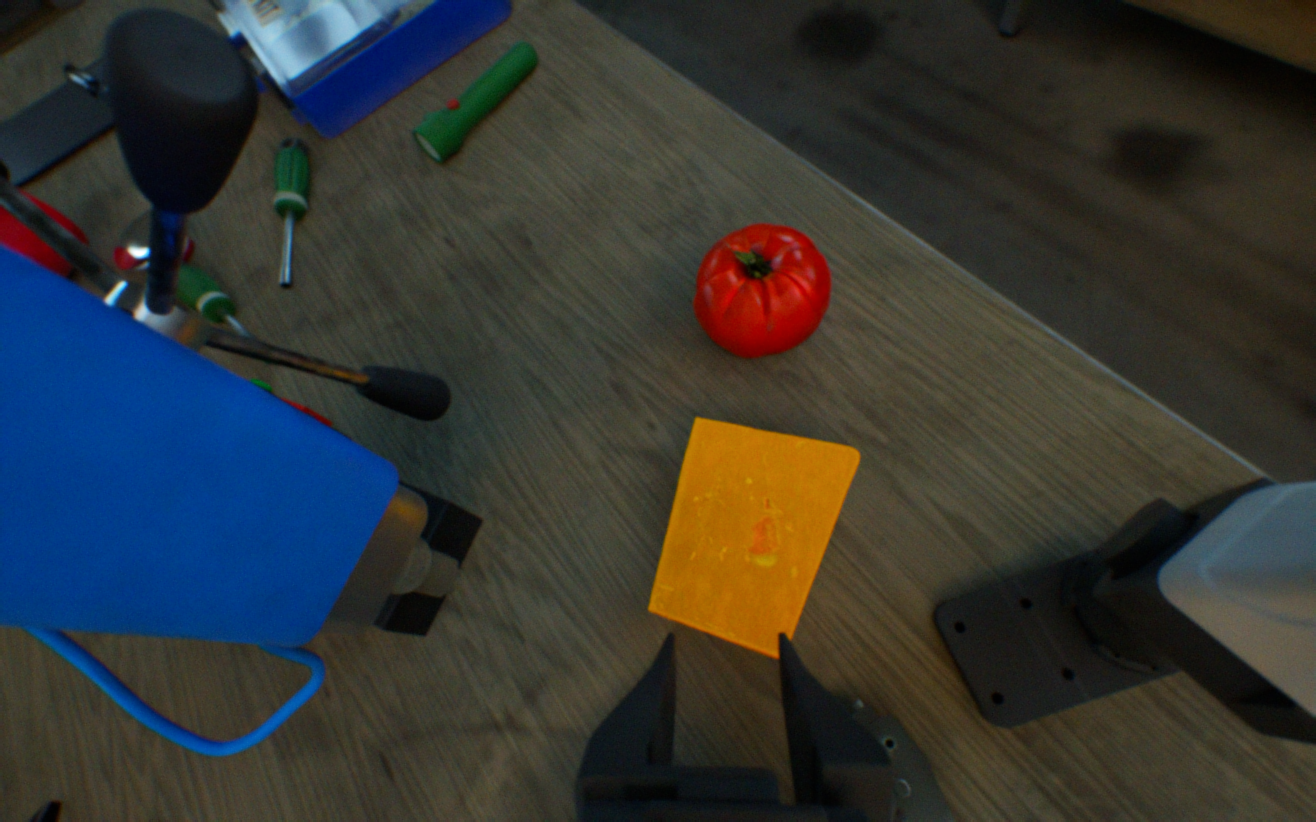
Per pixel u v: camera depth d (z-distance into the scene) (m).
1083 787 0.323
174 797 0.424
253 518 0.203
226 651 0.458
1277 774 0.310
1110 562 0.259
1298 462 1.064
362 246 0.595
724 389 0.455
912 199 1.430
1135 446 0.381
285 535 0.217
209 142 0.163
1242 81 1.367
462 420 0.493
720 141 0.549
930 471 0.401
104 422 0.156
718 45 1.769
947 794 0.333
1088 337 1.221
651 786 0.181
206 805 0.417
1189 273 1.228
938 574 0.376
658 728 0.208
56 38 0.891
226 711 0.440
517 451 0.471
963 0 1.634
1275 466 1.068
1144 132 1.370
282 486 0.210
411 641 0.431
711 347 0.470
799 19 1.739
